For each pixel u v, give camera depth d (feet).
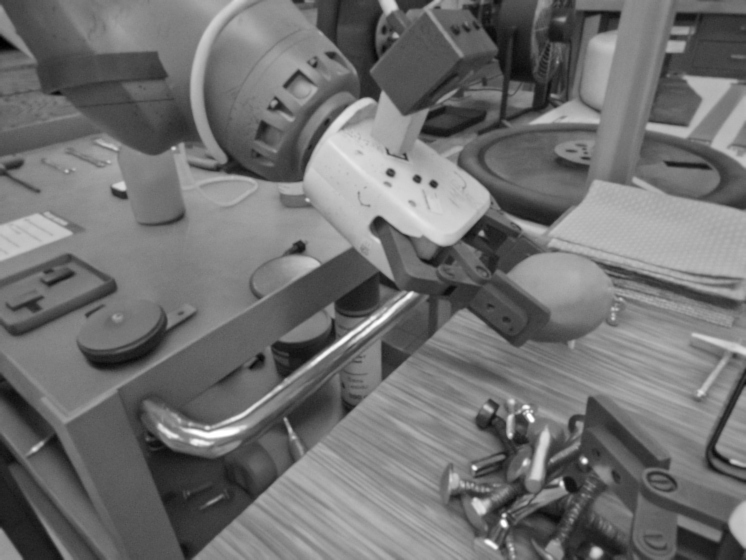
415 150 1.097
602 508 0.846
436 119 5.722
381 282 4.759
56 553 2.806
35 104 6.169
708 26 7.872
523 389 1.086
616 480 0.634
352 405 2.534
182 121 1.073
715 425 0.869
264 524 0.836
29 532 2.592
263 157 1.074
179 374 1.225
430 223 0.935
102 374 1.353
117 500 1.178
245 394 2.657
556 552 0.748
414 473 0.913
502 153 3.116
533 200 2.466
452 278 0.917
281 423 2.482
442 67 0.849
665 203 1.579
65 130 3.204
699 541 0.574
